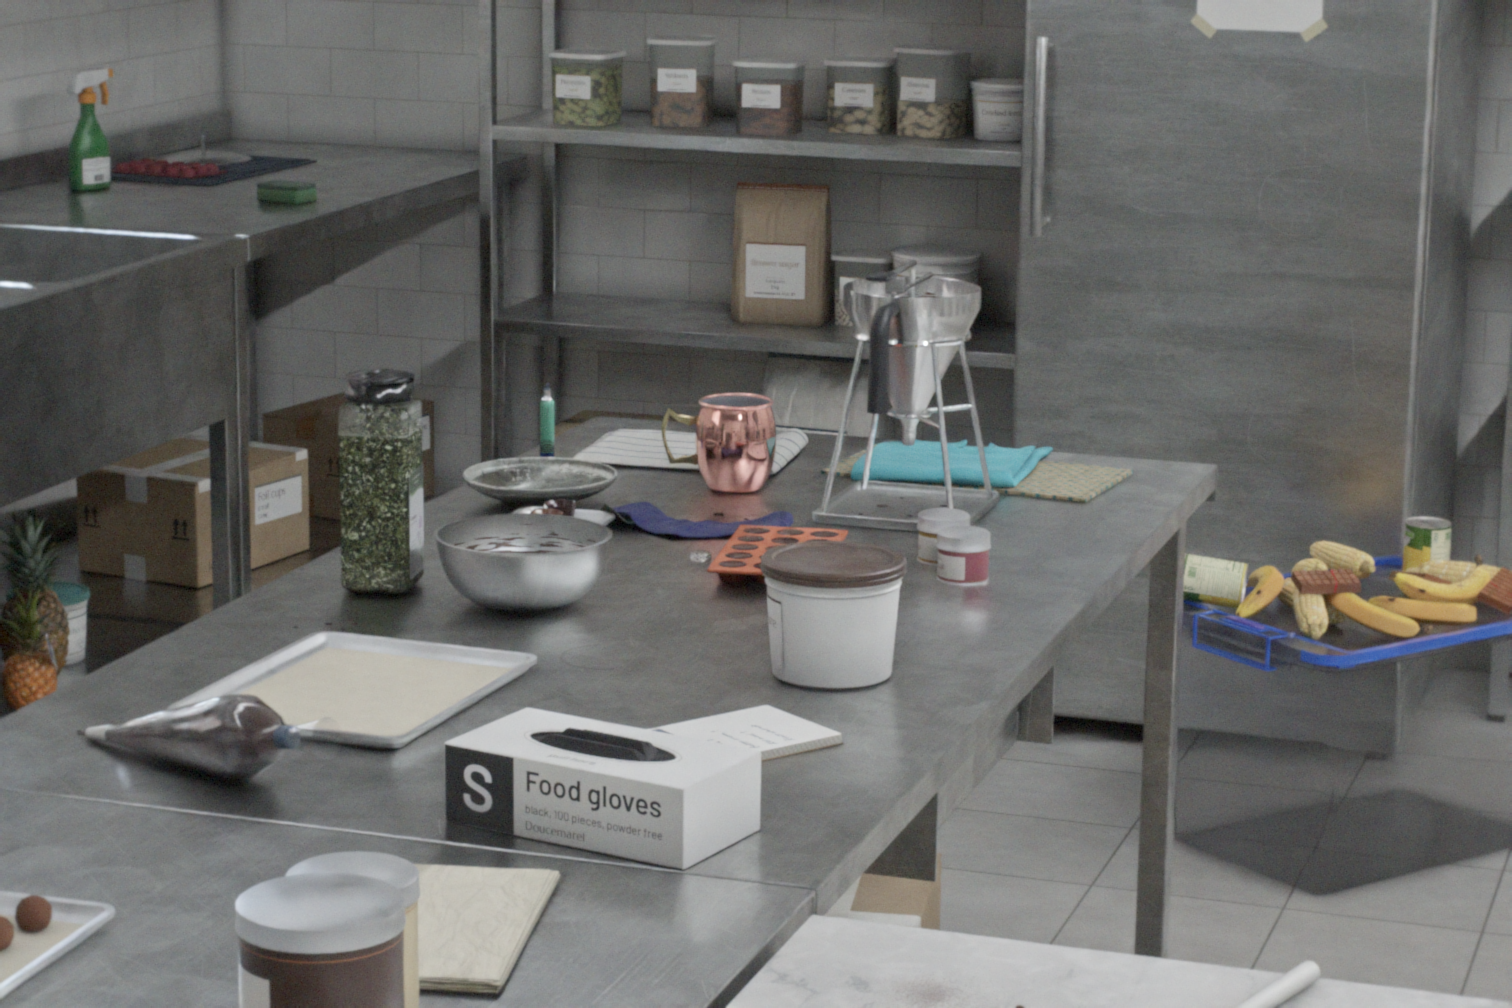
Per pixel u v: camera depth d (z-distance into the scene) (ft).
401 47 22.523
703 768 8.266
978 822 17.921
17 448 16.402
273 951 6.447
